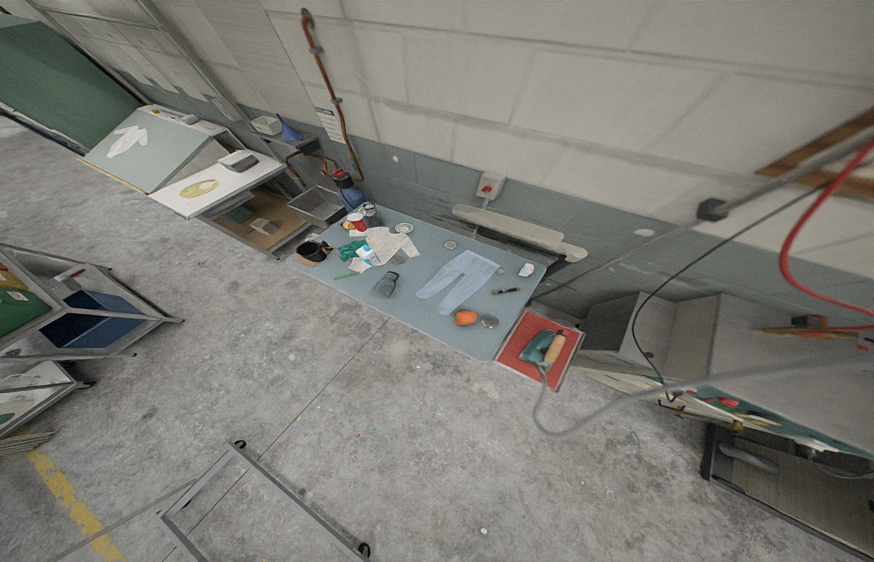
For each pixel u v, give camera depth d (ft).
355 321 5.707
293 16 2.216
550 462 4.182
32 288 4.110
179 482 4.137
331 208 5.990
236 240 7.226
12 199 8.539
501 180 2.657
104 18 3.394
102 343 4.868
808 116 1.341
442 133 2.623
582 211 2.695
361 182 4.529
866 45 1.083
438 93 2.230
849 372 2.244
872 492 2.809
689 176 1.884
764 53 1.225
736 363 2.308
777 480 3.465
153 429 4.577
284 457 4.298
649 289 3.403
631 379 3.314
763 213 1.878
